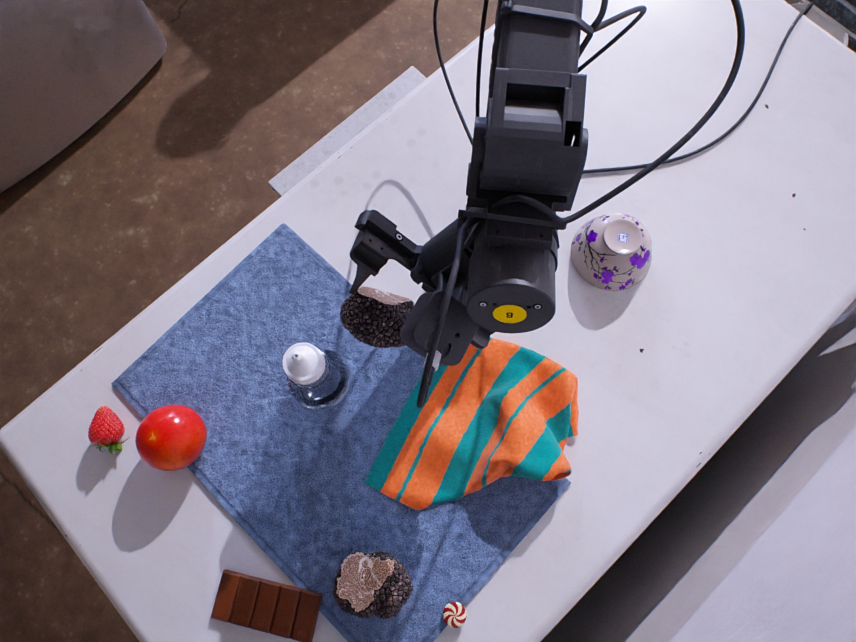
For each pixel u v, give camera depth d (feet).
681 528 2.984
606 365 2.303
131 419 2.290
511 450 2.069
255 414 2.270
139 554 2.156
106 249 5.774
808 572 1.835
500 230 1.351
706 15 2.729
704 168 2.519
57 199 5.934
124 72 5.911
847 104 2.588
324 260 2.432
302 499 2.182
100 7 5.289
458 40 6.327
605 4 1.299
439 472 2.177
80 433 2.279
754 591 1.992
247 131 6.089
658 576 2.729
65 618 4.890
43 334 5.557
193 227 5.814
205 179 5.952
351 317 1.863
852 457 2.189
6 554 5.036
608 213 2.361
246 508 2.178
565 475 2.126
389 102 2.710
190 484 2.219
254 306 2.386
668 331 2.333
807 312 2.340
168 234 5.800
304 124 6.094
